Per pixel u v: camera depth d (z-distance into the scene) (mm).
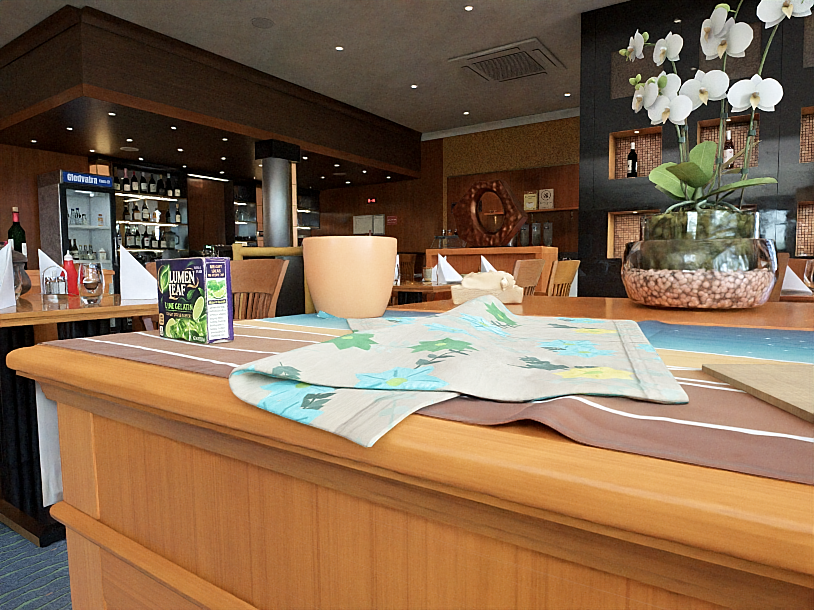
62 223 5794
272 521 303
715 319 624
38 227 6186
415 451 209
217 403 279
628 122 4230
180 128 5328
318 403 244
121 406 368
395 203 8844
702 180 770
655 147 4331
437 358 287
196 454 340
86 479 428
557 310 766
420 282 3887
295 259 6148
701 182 774
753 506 148
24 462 2171
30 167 6087
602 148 4357
